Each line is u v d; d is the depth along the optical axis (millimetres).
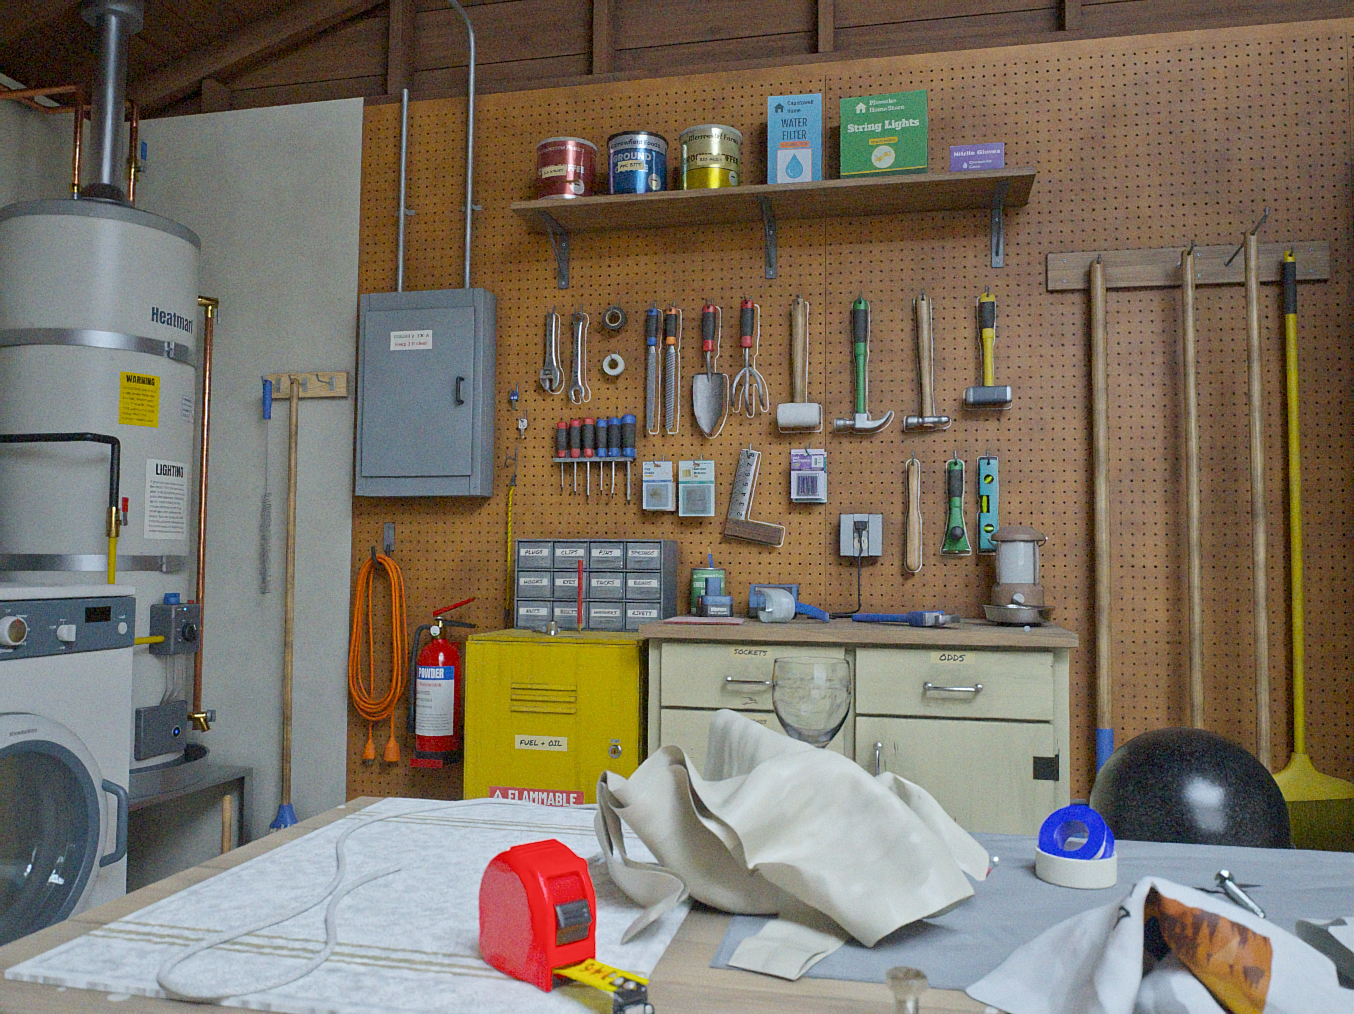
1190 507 2386
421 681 2749
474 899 707
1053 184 2596
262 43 3116
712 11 2910
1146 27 2571
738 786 675
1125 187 2648
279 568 3009
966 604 2591
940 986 575
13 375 2563
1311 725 2408
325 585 2974
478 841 854
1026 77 2624
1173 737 1733
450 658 2760
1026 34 2635
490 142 2933
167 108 3285
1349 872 790
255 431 3049
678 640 2234
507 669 2368
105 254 2598
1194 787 1646
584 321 2846
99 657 2196
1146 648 2495
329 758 2944
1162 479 2507
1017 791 2051
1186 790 1647
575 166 2691
